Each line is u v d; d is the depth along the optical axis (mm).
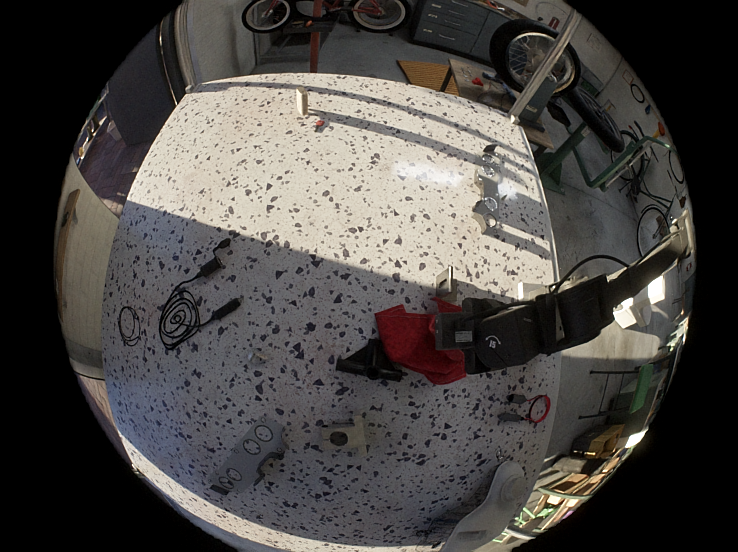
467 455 486
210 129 656
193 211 572
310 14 2120
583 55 1764
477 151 762
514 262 658
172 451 363
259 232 583
